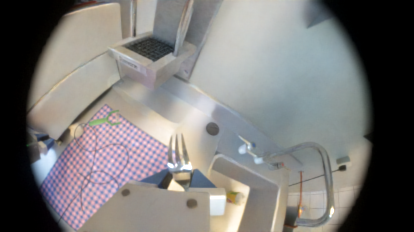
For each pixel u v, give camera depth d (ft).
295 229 1.228
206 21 0.656
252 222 1.435
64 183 0.544
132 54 0.539
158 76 0.598
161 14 0.575
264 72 0.850
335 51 0.386
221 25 0.692
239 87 1.094
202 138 1.381
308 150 1.249
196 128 1.416
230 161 1.382
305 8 0.324
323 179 1.585
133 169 0.929
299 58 0.602
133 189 0.197
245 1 0.479
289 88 0.832
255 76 0.922
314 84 0.665
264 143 1.501
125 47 0.594
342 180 1.260
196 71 1.158
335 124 0.753
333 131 0.818
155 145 1.126
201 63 1.055
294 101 0.893
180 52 0.711
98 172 0.767
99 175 0.760
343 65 0.401
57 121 0.593
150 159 1.040
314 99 0.752
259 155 1.460
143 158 1.017
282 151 1.139
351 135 0.673
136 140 1.069
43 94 0.375
